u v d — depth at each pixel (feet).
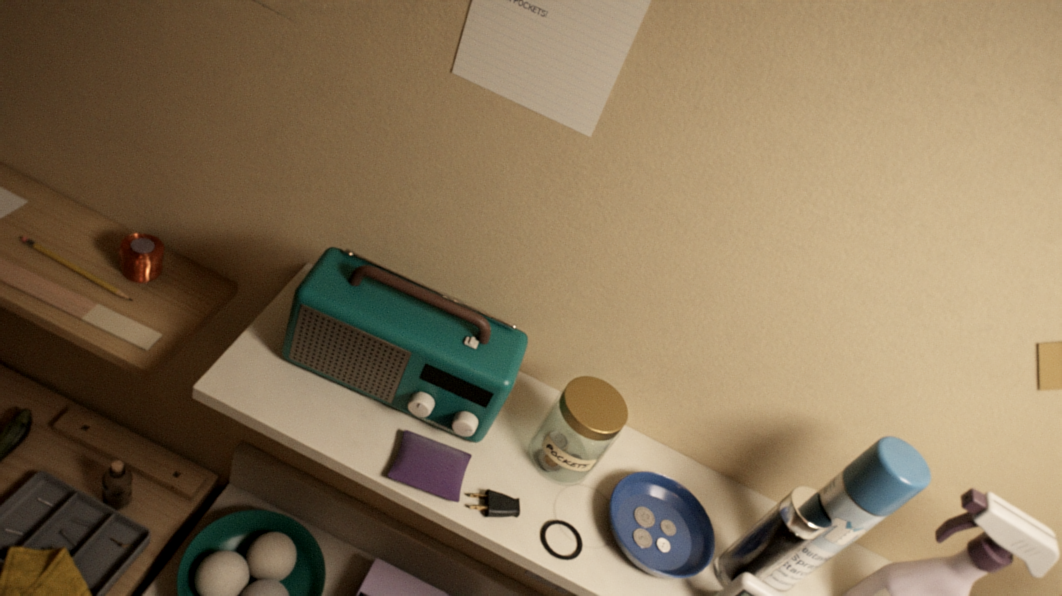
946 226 2.139
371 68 2.400
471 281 2.791
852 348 2.465
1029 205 2.039
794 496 2.358
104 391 4.009
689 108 2.165
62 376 4.049
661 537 2.654
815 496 2.389
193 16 2.488
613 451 2.867
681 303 2.565
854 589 2.683
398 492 2.447
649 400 2.869
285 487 3.903
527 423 2.816
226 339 3.435
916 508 2.780
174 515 3.871
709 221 2.354
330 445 2.473
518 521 2.521
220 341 3.457
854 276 2.314
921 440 2.596
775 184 2.219
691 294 2.532
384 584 3.708
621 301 2.637
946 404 2.481
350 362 2.519
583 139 2.321
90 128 2.924
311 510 3.958
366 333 2.416
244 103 2.632
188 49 2.571
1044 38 1.807
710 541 2.643
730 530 2.802
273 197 2.846
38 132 3.023
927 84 1.941
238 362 2.568
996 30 1.826
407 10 2.250
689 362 2.703
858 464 2.346
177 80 2.662
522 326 2.845
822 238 2.273
